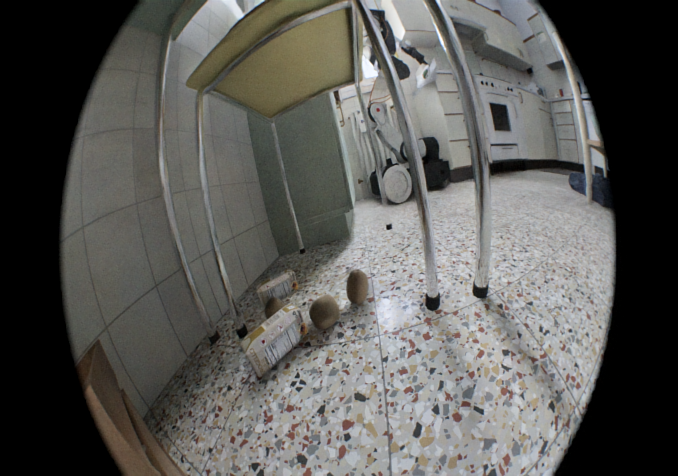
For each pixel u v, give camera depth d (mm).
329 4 151
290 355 226
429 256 200
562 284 87
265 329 212
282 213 702
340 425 126
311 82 390
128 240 142
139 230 171
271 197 689
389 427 111
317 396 160
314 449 109
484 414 76
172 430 95
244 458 97
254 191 640
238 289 474
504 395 75
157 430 79
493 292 181
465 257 288
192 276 258
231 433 120
